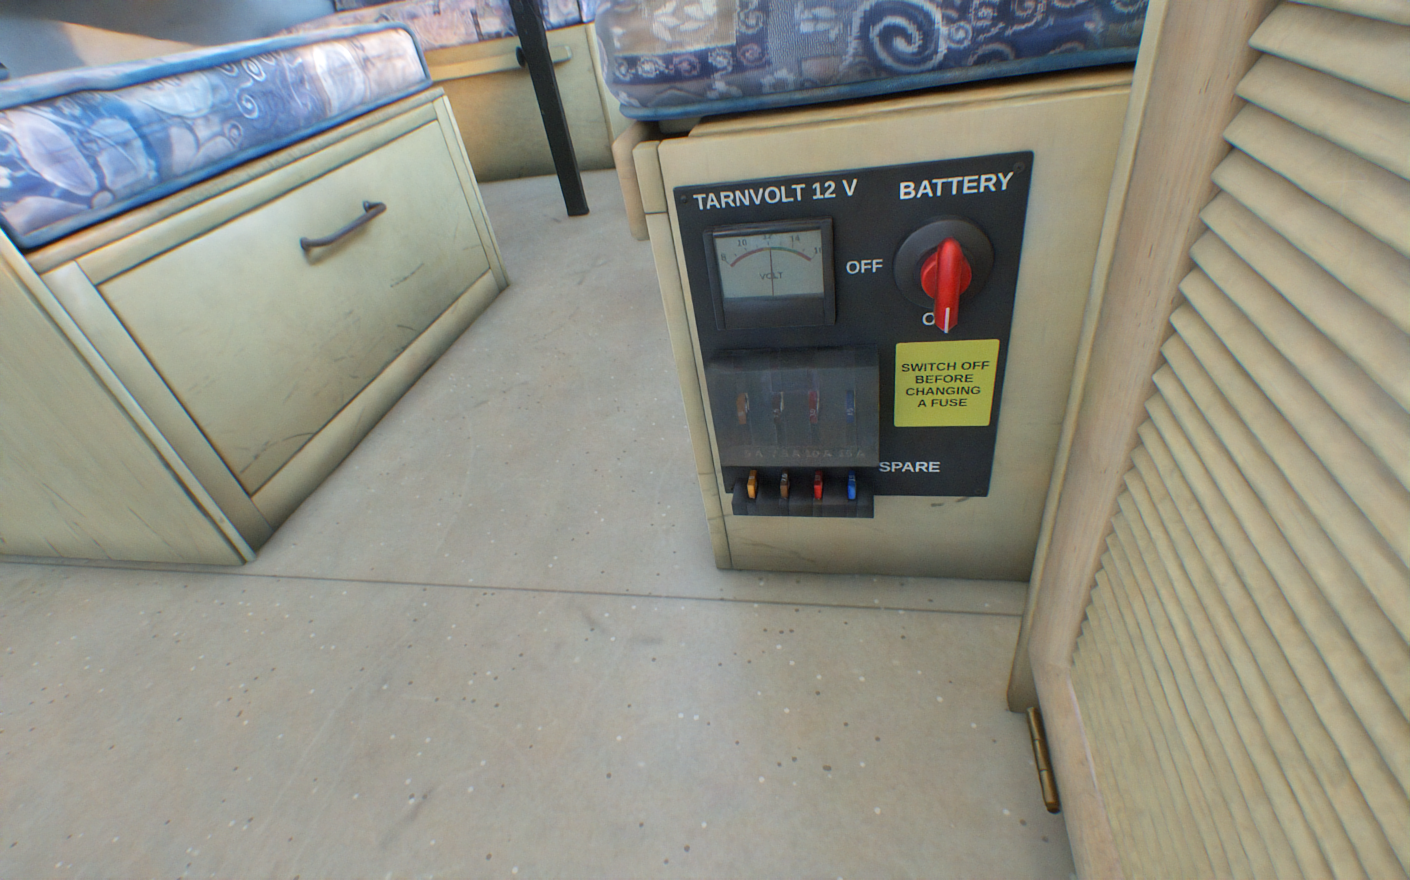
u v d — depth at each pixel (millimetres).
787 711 484
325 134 826
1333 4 148
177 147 649
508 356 1006
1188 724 221
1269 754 177
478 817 457
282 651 605
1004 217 370
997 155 354
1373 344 139
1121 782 278
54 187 551
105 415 599
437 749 503
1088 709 317
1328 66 150
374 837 457
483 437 838
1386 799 136
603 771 470
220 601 671
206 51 733
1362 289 140
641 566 620
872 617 537
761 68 374
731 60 374
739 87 385
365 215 838
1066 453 326
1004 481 484
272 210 745
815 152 373
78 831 495
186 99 658
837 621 539
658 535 650
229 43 1704
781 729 474
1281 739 170
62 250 552
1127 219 246
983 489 486
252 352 720
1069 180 357
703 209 400
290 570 693
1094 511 292
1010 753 437
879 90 374
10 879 474
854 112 374
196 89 669
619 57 393
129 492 666
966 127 351
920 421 461
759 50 368
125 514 692
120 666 622
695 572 604
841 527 542
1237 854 192
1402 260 134
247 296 715
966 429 458
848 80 376
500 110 1772
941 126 353
